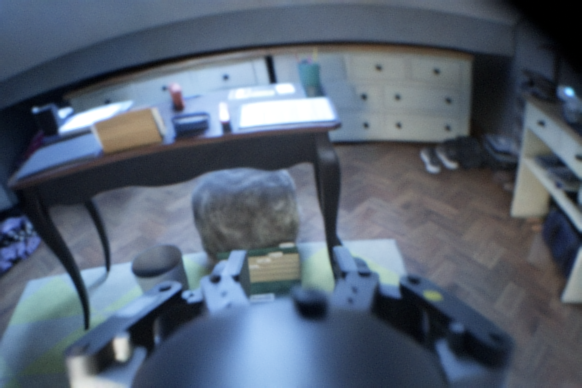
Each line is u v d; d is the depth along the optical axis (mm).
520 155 1771
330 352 60
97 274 2243
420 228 1962
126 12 1742
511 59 1709
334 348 61
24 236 2563
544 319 1491
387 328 73
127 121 1160
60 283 2281
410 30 1766
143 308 149
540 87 1423
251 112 1217
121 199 2710
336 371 56
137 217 2513
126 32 1997
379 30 1824
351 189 2261
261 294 1726
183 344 74
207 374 60
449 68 1911
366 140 2617
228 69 2218
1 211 2972
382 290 152
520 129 1653
